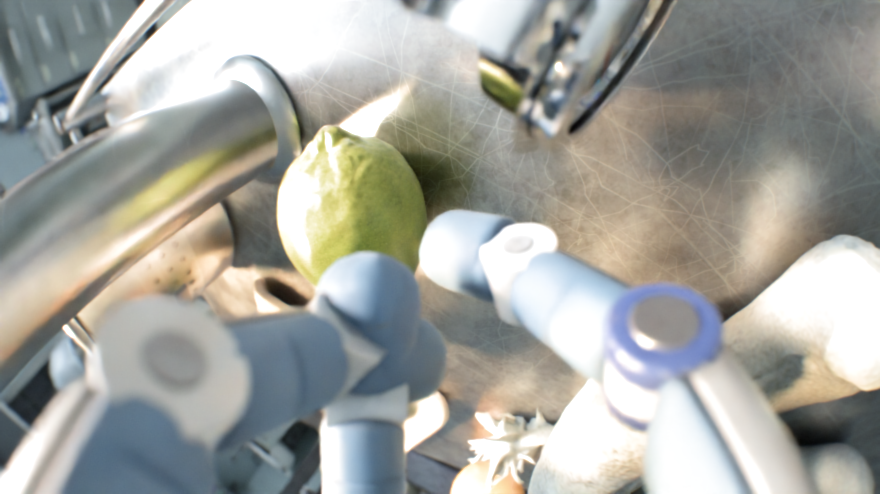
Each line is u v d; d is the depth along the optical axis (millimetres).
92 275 90
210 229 224
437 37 105
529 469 284
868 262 55
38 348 75
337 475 59
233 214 234
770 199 85
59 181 77
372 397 65
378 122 136
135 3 1111
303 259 114
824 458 108
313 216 105
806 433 125
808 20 51
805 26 52
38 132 979
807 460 115
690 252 110
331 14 113
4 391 1011
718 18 65
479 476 270
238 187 153
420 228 125
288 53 132
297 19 119
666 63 80
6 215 61
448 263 81
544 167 118
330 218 105
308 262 113
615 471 94
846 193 68
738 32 65
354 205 105
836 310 59
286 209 109
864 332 50
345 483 59
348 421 63
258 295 254
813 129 66
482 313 179
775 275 97
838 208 72
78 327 140
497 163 125
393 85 123
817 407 113
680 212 104
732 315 115
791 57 60
